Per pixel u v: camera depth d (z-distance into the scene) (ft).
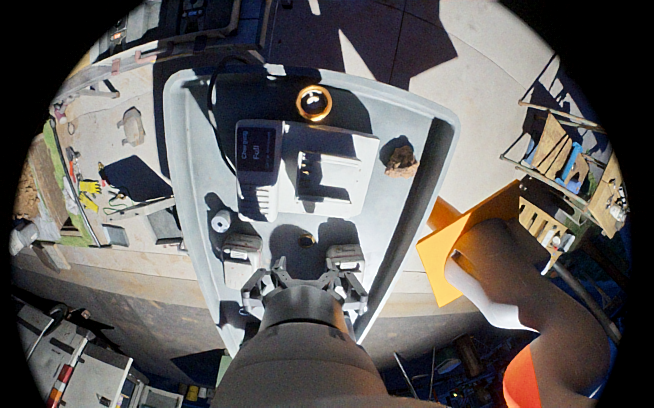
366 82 0.620
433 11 1.477
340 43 2.032
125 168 2.807
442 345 9.544
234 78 0.636
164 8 0.598
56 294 5.206
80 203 2.921
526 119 2.502
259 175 0.717
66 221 3.473
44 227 2.967
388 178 1.049
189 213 0.993
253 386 0.222
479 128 2.843
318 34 1.920
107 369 4.619
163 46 0.861
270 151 0.659
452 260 1.432
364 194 0.982
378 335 7.650
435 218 1.917
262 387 0.218
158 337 7.288
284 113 0.801
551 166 2.374
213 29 0.802
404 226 1.253
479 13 1.269
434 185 0.943
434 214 1.939
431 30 1.738
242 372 0.255
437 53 2.014
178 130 0.704
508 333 11.091
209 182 0.980
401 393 15.449
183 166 0.836
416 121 0.838
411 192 1.107
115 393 4.123
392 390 15.328
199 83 0.636
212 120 0.665
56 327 4.368
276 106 0.775
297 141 0.747
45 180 2.301
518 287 0.921
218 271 1.403
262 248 1.242
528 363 0.711
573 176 2.420
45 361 3.058
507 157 3.175
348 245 1.305
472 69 2.089
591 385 0.325
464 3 1.213
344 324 0.490
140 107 2.160
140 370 11.477
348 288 0.767
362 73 2.370
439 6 1.383
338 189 0.846
